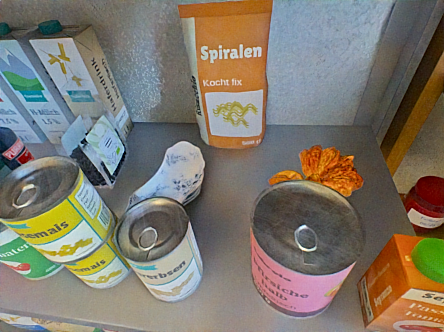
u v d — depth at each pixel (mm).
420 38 363
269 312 294
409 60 384
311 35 416
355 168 392
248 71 383
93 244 268
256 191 417
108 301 320
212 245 358
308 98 493
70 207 231
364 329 276
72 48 400
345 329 277
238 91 404
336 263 213
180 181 416
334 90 474
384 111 454
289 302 258
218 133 473
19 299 333
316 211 248
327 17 395
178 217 268
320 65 446
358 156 451
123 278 336
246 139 470
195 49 382
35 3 451
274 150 482
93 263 289
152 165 485
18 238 294
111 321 304
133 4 426
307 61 445
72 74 432
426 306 209
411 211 518
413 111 428
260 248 226
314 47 428
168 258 242
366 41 410
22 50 416
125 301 318
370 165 434
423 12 357
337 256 216
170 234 255
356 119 503
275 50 440
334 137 492
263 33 359
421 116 432
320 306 267
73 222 239
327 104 496
